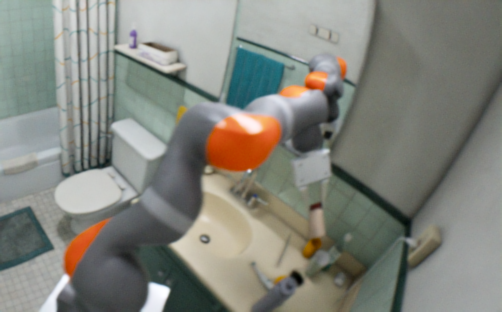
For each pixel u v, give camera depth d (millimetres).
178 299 969
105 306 430
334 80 606
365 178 556
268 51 835
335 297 463
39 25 2470
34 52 2559
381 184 478
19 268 1585
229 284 719
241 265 781
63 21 1818
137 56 1555
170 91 1572
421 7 276
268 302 519
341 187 658
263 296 569
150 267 1167
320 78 656
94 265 487
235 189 1124
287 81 782
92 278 468
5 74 2509
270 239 855
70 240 1816
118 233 507
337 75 593
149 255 1160
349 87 554
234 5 1053
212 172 1298
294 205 877
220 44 1178
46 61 2654
